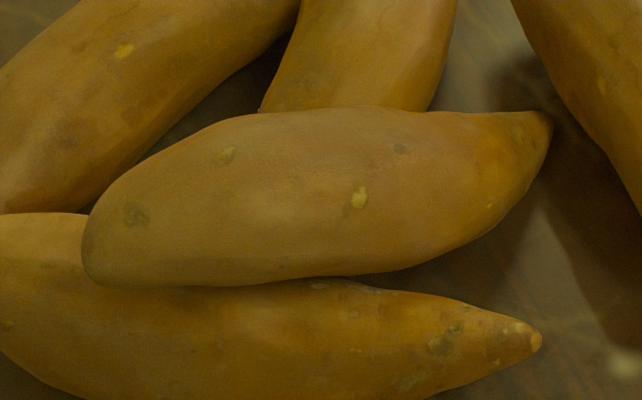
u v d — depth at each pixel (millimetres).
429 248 523
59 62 584
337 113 515
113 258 483
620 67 561
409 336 515
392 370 516
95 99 584
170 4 597
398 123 521
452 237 529
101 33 590
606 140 572
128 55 588
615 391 545
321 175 493
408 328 516
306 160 494
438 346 514
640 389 544
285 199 486
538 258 578
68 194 581
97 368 521
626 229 582
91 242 486
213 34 604
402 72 577
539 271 575
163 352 512
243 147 489
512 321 518
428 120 538
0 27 668
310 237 491
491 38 641
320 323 515
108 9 595
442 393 550
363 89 571
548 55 597
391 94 575
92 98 584
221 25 606
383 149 507
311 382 515
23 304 520
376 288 530
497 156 549
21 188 568
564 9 584
